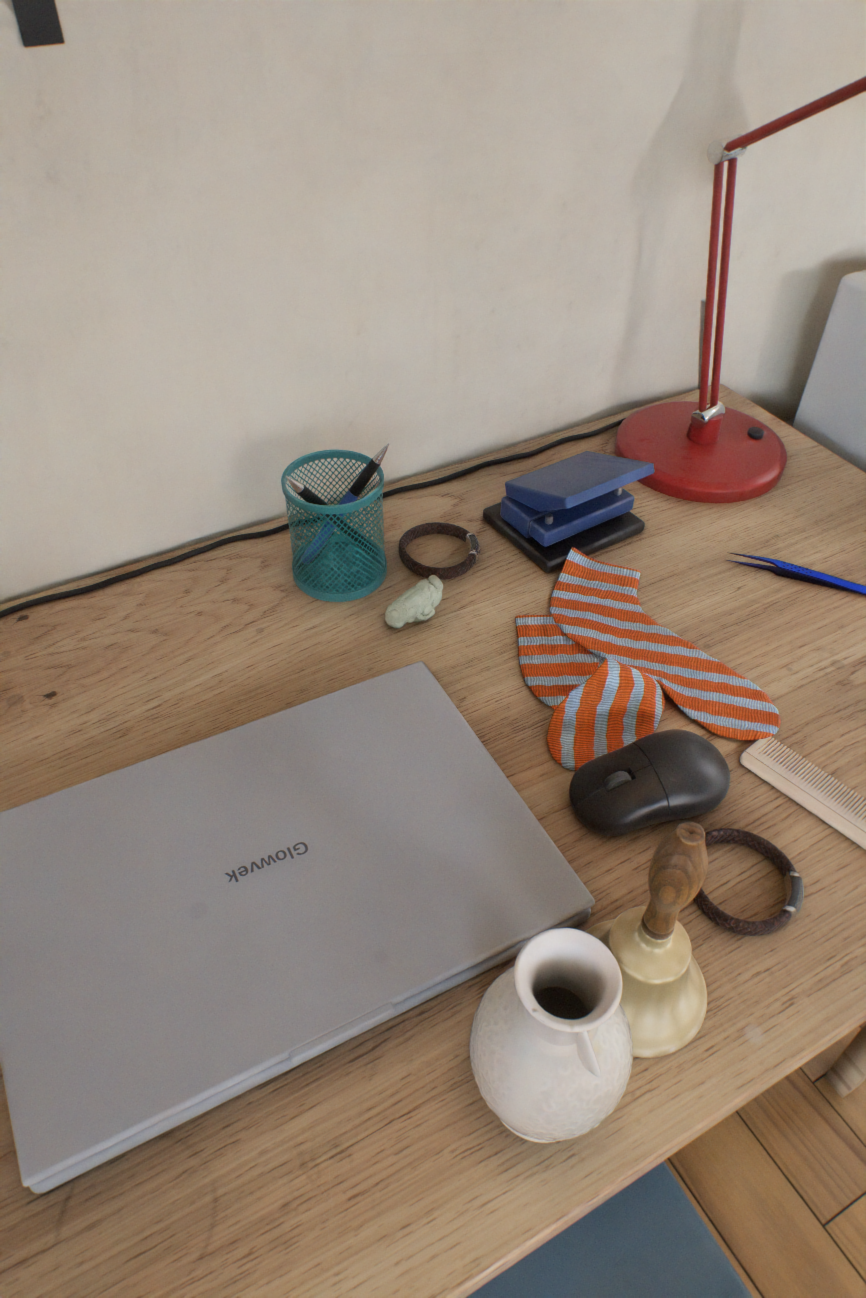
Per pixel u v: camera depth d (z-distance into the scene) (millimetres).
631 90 759
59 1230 433
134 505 772
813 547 815
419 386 842
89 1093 454
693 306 954
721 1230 1083
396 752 611
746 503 862
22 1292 416
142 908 527
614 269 870
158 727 658
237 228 669
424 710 639
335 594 750
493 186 751
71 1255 426
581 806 590
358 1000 489
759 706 673
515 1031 413
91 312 655
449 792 588
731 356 1034
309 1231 434
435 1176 451
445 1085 482
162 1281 419
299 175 668
